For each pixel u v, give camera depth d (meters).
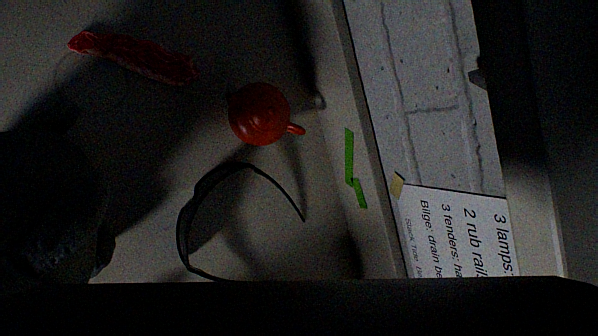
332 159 0.560
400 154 0.451
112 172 0.440
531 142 0.123
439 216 0.422
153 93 0.456
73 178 0.338
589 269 0.135
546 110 0.120
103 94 0.432
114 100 0.437
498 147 0.135
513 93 0.123
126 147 0.445
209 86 0.485
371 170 0.481
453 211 0.400
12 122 0.396
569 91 0.125
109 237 0.410
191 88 0.475
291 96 0.536
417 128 0.412
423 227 0.453
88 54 0.421
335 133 0.529
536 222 0.131
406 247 0.501
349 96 0.470
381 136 0.473
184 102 0.472
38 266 0.245
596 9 0.129
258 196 0.521
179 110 0.470
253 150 0.515
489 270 0.382
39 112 0.406
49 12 0.406
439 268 0.450
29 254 0.240
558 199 0.125
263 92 0.460
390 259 0.507
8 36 0.392
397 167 0.464
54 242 0.249
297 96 0.540
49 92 0.409
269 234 0.531
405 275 0.514
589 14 0.127
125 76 0.441
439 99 0.372
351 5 0.443
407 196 0.461
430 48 0.362
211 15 0.482
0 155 0.314
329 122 0.534
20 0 0.395
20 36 0.396
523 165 0.128
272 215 0.532
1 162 0.307
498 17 0.120
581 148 0.129
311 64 0.526
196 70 0.468
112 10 0.432
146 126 0.454
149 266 0.463
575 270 0.131
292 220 0.546
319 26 0.479
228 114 0.466
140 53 0.438
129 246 0.452
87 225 0.260
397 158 0.459
